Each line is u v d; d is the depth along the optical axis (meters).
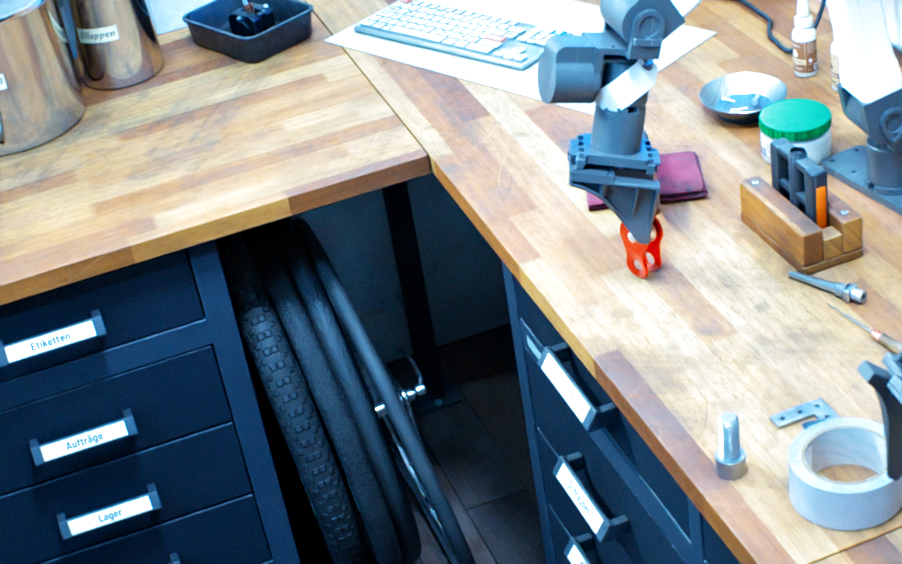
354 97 2.338
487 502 2.815
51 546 2.273
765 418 1.570
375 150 2.183
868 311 1.697
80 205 2.174
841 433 1.473
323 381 2.254
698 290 1.779
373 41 2.499
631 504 1.841
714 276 1.799
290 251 2.338
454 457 2.935
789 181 1.801
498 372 3.143
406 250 2.901
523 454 2.914
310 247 2.351
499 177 2.067
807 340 1.669
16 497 2.213
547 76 1.690
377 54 2.454
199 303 2.172
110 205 2.160
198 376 2.225
